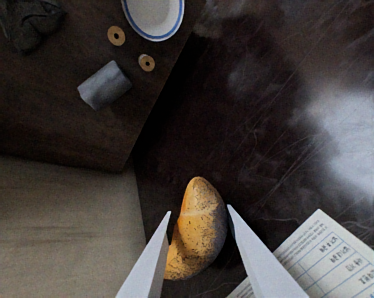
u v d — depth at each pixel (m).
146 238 0.339
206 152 0.261
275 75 0.197
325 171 0.134
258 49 0.231
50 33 0.252
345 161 0.126
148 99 0.374
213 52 0.329
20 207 0.280
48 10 0.238
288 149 0.162
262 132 0.190
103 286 0.252
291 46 0.190
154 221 0.332
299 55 0.179
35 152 0.352
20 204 0.284
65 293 0.226
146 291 0.092
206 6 0.421
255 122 0.202
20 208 0.279
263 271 0.093
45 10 0.236
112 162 0.433
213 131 0.262
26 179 0.324
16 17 0.226
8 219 0.259
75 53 0.284
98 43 0.287
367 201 0.112
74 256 0.263
